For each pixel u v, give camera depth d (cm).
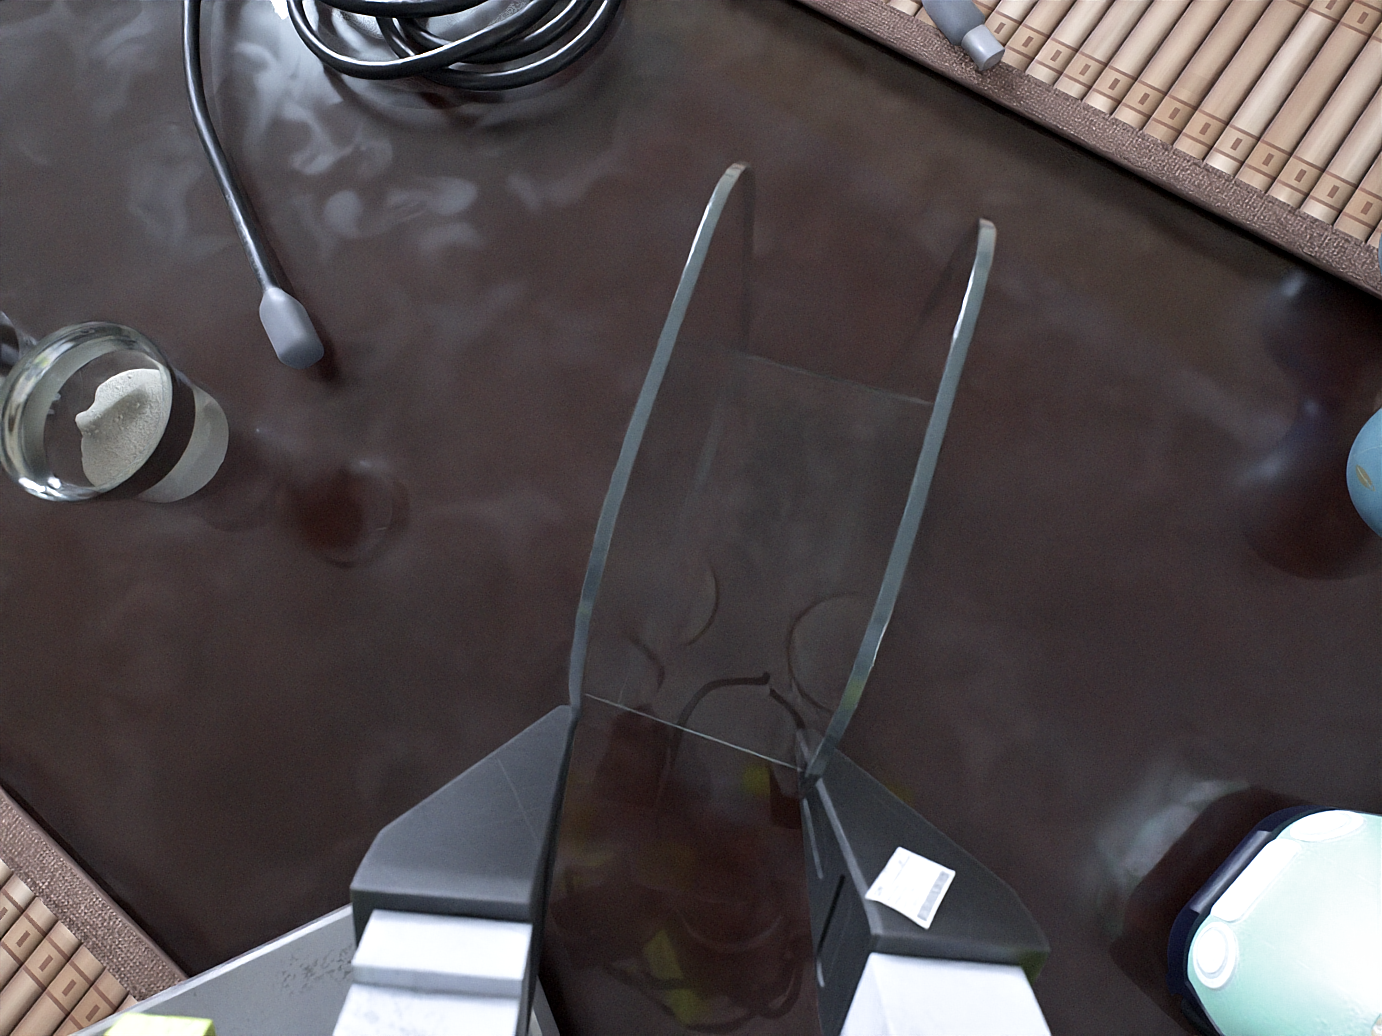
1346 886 16.6
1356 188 23.5
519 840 11.7
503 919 10.6
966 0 24.9
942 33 25.8
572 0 27.0
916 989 10.4
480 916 10.6
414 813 12.1
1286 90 24.3
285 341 24.6
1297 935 16.6
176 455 19.0
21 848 23.1
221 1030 19.8
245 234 26.1
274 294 25.1
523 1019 11.0
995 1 25.9
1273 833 19.2
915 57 25.8
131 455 20.0
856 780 14.8
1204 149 24.2
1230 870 19.3
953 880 12.0
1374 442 19.8
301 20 27.9
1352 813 18.1
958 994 10.5
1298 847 18.0
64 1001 22.1
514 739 14.8
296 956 20.0
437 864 10.9
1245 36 24.8
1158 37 25.1
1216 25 25.0
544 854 11.5
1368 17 24.5
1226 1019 17.2
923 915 11.1
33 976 22.3
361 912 10.6
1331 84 24.2
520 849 11.5
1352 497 20.7
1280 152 23.9
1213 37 24.9
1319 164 23.7
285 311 24.8
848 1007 11.5
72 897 22.7
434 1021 9.7
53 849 23.0
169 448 18.7
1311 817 18.6
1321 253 23.2
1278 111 24.2
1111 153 24.4
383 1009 9.8
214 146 27.2
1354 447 20.6
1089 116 24.7
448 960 10.0
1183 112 24.5
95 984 22.1
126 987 22.0
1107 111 24.7
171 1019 10.3
